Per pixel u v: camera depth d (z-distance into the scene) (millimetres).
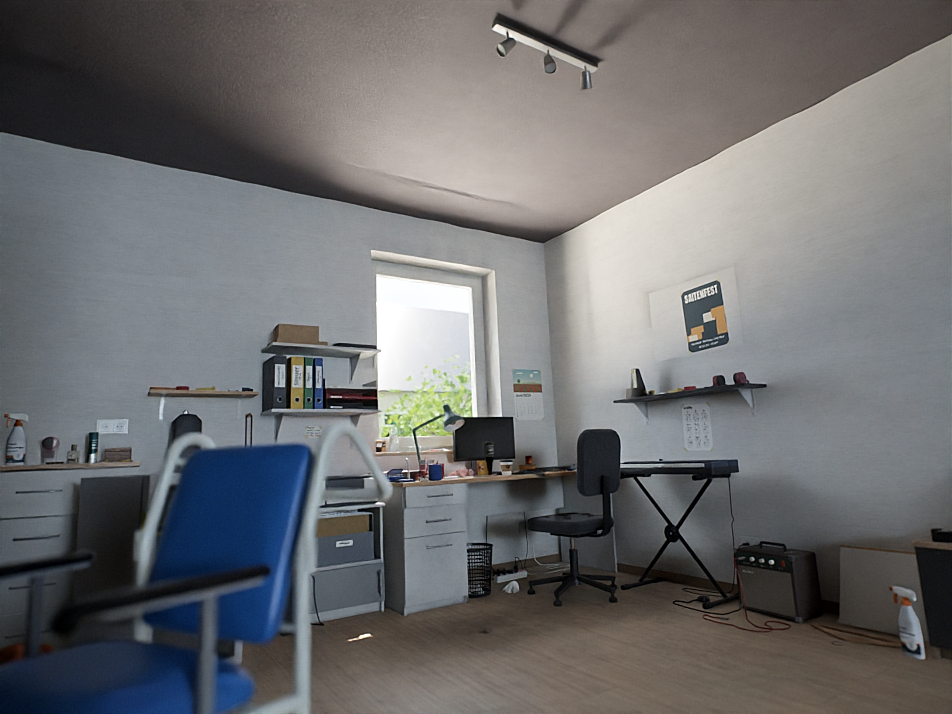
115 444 3185
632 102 3110
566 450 4757
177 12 2359
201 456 1384
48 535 2606
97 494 2387
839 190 3052
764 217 3401
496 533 4411
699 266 3765
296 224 3951
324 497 1487
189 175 3625
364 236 4215
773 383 3302
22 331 3042
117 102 2923
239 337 3630
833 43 2707
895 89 2852
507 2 2382
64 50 2544
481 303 4932
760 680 2164
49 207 3196
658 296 4036
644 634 2757
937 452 2629
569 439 4733
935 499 2626
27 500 2547
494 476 3731
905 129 2806
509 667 2406
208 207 3656
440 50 2649
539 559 4566
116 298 3301
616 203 4388
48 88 2792
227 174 3701
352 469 3885
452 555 3452
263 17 2407
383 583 3382
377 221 4293
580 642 2681
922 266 2717
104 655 1047
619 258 4369
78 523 2417
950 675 2129
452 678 2313
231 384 3560
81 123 3087
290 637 2941
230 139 3303
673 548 3817
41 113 2985
